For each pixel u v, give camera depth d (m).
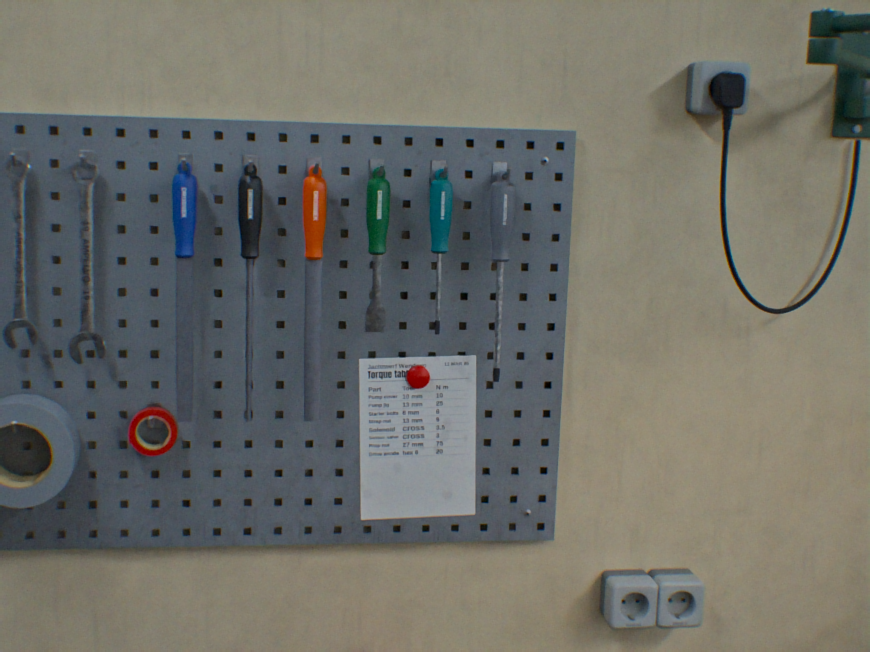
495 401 1.585
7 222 1.459
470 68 1.522
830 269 1.611
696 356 1.631
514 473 1.624
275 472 1.577
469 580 1.641
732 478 1.670
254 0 1.471
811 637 1.730
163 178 1.476
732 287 1.622
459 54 1.517
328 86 1.501
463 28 1.512
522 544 1.643
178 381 1.482
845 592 1.725
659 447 1.647
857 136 1.605
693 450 1.654
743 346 1.639
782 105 1.588
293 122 1.486
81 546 1.540
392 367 1.557
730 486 1.672
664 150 1.576
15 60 1.444
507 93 1.534
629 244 1.591
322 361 1.543
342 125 1.495
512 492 1.610
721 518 1.678
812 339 1.651
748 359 1.643
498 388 1.582
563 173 1.545
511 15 1.518
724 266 1.615
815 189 1.614
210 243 1.497
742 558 1.693
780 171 1.603
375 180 1.475
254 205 1.455
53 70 1.452
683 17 1.549
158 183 1.476
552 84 1.540
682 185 1.587
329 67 1.497
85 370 1.502
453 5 1.506
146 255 1.489
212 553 1.584
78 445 1.494
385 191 1.476
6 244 1.463
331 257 1.521
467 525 1.609
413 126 1.508
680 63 1.559
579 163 1.563
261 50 1.482
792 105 1.590
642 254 1.596
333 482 1.573
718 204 1.599
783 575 1.707
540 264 1.561
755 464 1.671
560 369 1.590
